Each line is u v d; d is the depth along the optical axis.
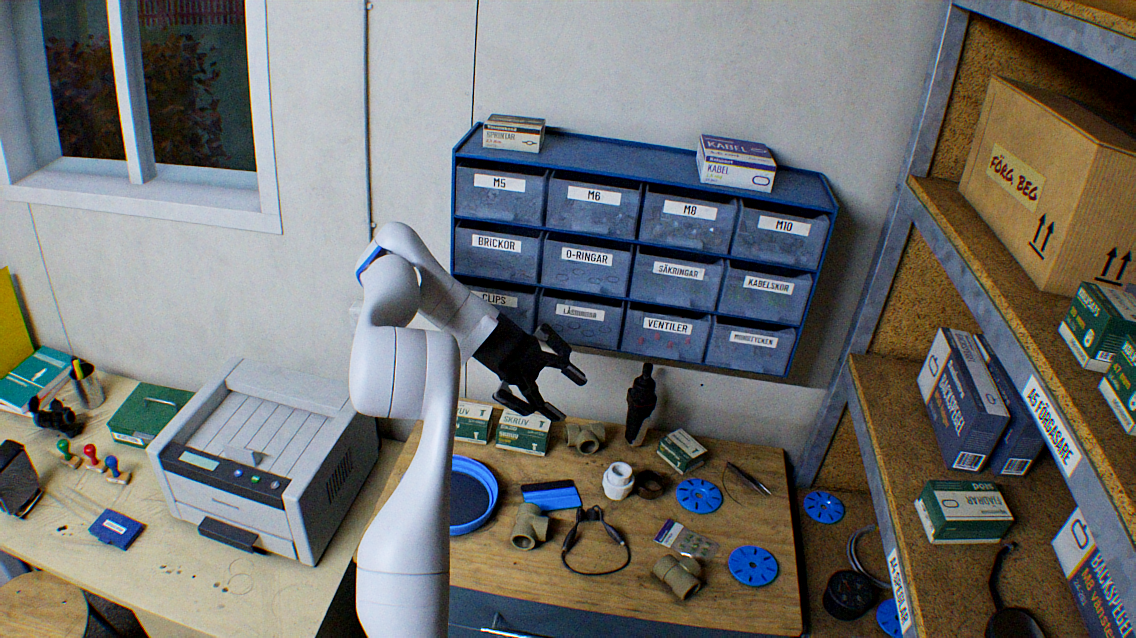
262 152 1.271
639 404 1.328
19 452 1.213
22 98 1.389
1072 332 0.615
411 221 1.309
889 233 1.098
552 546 1.180
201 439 1.306
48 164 1.537
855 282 1.230
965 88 0.958
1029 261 0.756
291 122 1.233
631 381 1.428
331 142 1.245
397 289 0.798
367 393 0.639
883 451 1.003
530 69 1.121
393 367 0.643
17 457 1.205
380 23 1.111
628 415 1.369
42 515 1.245
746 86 1.078
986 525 0.820
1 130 1.342
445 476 0.651
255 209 1.360
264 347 1.545
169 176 1.488
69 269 1.530
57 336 1.675
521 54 1.109
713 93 1.094
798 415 1.410
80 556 1.182
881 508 0.942
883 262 1.128
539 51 1.102
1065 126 0.687
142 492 1.359
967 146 1.007
